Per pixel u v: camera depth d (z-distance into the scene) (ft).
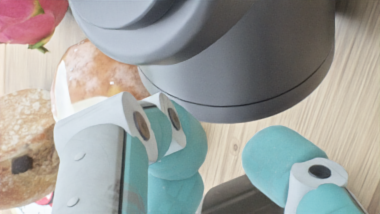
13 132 1.872
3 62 2.263
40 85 2.128
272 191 0.667
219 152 1.603
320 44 1.117
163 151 0.580
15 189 1.836
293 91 1.130
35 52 2.091
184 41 0.951
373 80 1.236
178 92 1.129
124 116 0.499
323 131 1.356
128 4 0.954
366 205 1.331
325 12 1.091
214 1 0.920
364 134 1.286
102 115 0.505
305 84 1.138
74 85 1.598
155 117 0.564
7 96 2.039
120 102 0.505
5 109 1.979
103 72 1.571
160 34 0.965
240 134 1.533
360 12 1.215
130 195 0.450
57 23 1.771
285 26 1.036
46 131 1.843
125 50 1.008
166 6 0.945
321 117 1.349
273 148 0.671
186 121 0.631
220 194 1.288
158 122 0.567
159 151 0.570
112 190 0.443
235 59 1.052
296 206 0.644
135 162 0.479
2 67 2.278
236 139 1.547
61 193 0.454
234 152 1.565
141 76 1.204
